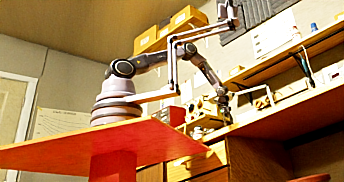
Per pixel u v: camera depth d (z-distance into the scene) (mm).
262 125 1207
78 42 2703
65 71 2710
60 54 2733
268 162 1426
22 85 2364
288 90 1803
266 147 1467
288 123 1282
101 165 863
